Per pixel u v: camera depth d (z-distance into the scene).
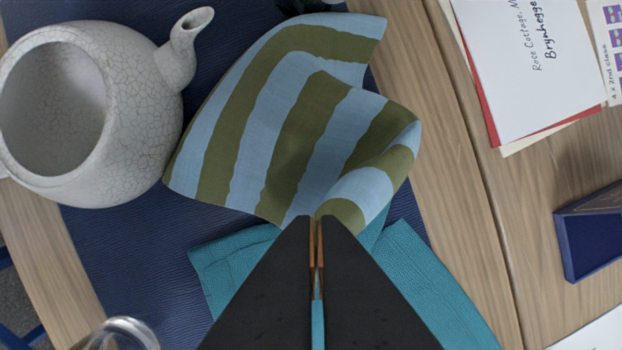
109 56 0.175
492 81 0.255
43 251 0.266
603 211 0.204
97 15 0.247
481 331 0.276
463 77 0.260
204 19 0.175
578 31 0.252
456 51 0.259
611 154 0.268
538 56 0.254
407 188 0.264
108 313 0.267
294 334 0.074
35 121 0.230
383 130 0.176
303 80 0.170
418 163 0.265
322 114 0.171
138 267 0.265
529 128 0.258
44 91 0.232
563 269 0.274
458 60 0.259
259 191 0.213
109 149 0.176
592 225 0.262
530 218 0.271
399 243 0.265
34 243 0.265
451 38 0.258
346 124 0.174
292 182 0.200
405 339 0.072
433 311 0.270
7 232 0.264
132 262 0.264
